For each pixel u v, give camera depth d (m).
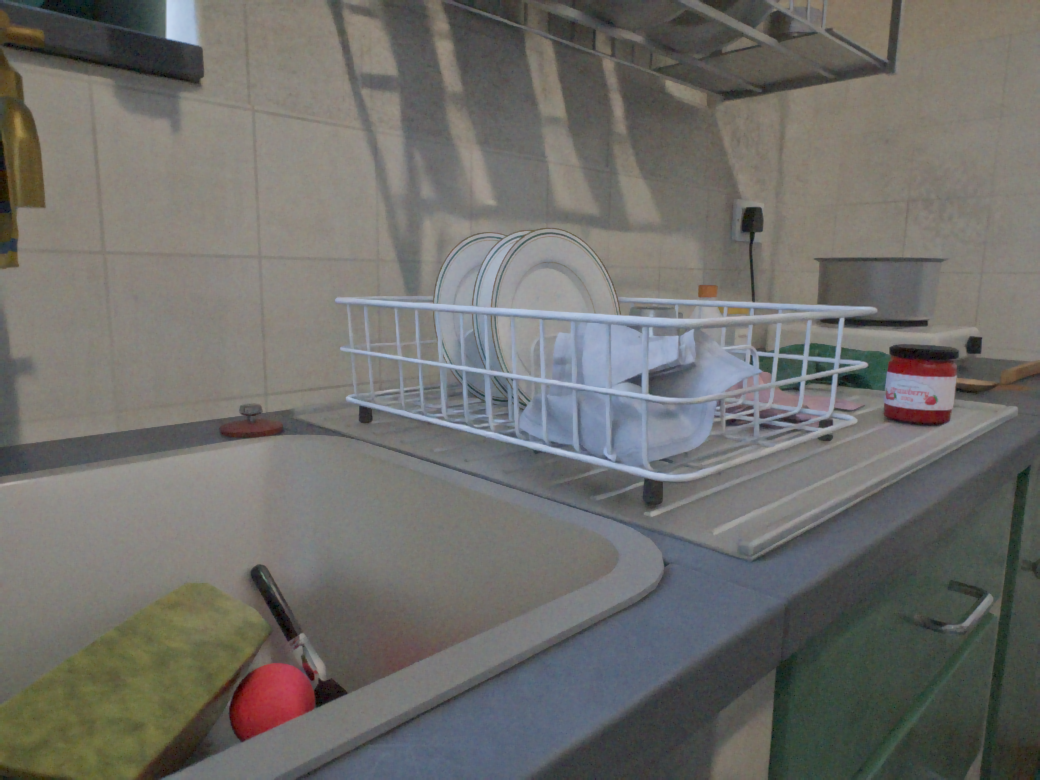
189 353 0.733
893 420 0.778
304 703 0.565
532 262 0.631
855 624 0.506
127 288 0.686
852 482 0.547
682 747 0.414
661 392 0.515
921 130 1.506
